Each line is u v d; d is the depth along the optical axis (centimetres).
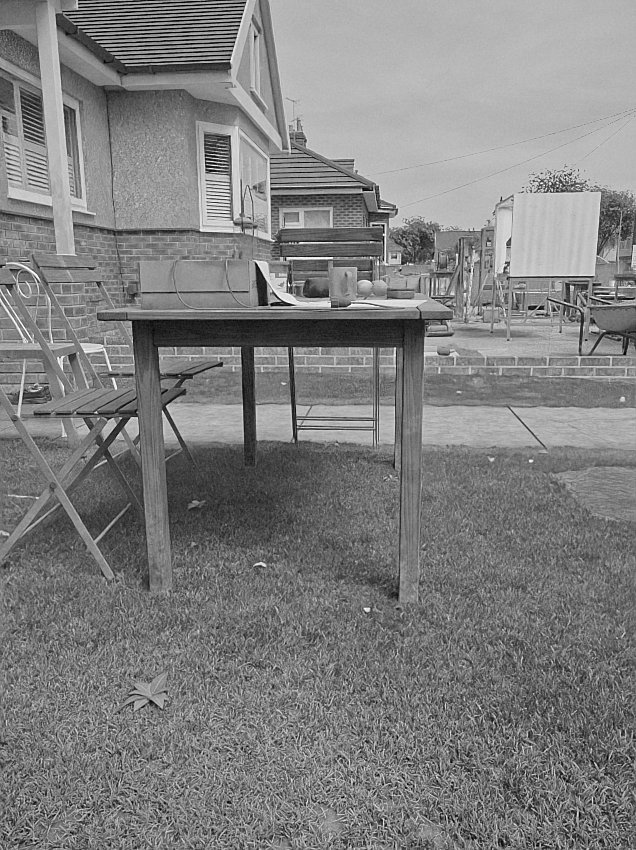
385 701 132.7
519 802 107.0
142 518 224.6
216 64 762.2
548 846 98.5
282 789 109.9
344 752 117.8
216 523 231.0
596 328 1021.5
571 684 138.3
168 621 163.6
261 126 1016.7
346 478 274.7
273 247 1899.8
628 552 201.0
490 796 108.4
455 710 129.6
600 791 109.0
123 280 869.6
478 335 927.4
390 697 133.4
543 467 291.2
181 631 161.4
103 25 858.9
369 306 163.0
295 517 232.7
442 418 394.9
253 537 215.1
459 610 167.0
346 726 125.6
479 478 276.6
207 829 102.9
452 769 113.3
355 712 130.1
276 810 105.6
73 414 180.3
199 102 857.4
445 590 177.9
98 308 810.9
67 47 655.9
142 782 113.3
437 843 100.6
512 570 188.4
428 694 136.3
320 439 347.1
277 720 127.6
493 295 948.8
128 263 863.8
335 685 138.1
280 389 475.7
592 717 126.8
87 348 365.0
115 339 538.7
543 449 313.6
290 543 209.4
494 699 131.9
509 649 152.1
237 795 109.4
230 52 794.6
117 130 828.0
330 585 182.3
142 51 812.3
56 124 439.4
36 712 130.1
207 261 159.5
